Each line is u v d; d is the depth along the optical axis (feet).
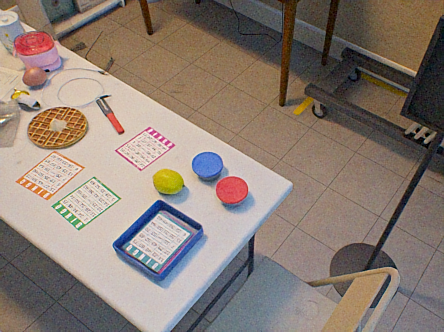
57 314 5.892
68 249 3.800
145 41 9.375
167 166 4.381
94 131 4.605
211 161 4.284
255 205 4.154
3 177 4.209
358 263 6.430
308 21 9.185
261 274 4.746
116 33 9.476
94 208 4.052
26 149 4.420
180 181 4.066
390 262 6.523
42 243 3.823
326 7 8.696
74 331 5.771
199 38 9.535
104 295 3.579
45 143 4.433
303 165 7.591
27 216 3.973
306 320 4.481
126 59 9.002
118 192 4.169
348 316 3.696
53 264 6.304
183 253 3.743
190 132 4.665
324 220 6.945
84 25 9.572
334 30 8.942
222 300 6.093
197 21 9.887
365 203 7.177
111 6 9.952
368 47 8.726
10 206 4.026
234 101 8.448
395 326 5.998
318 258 6.544
